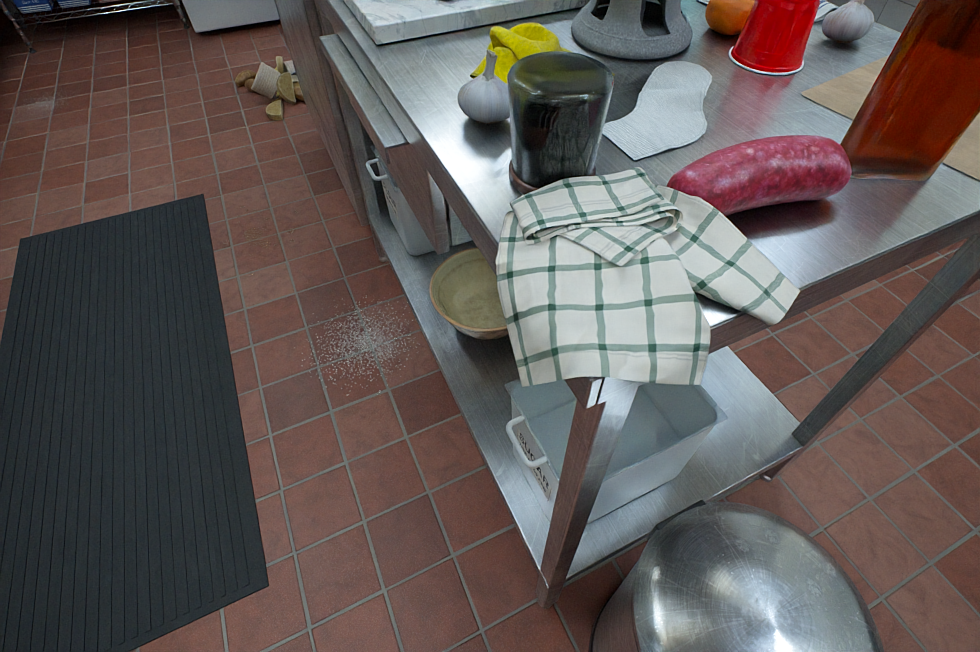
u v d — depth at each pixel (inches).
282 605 41.84
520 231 17.34
